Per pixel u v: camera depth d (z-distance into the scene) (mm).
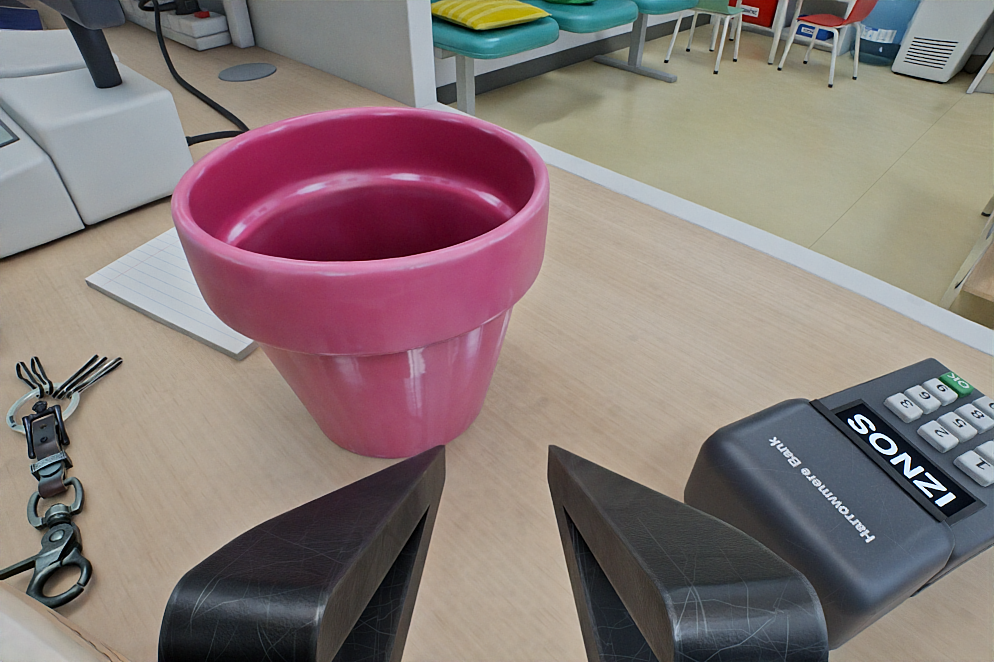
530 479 264
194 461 269
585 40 3207
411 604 113
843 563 177
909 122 2706
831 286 381
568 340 337
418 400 233
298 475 265
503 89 2884
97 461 267
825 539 183
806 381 314
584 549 117
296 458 272
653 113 2662
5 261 394
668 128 2528
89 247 408
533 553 237
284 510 251
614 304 364
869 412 248
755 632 65
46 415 277
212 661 64
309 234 282
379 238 301
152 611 215
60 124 376
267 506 252
